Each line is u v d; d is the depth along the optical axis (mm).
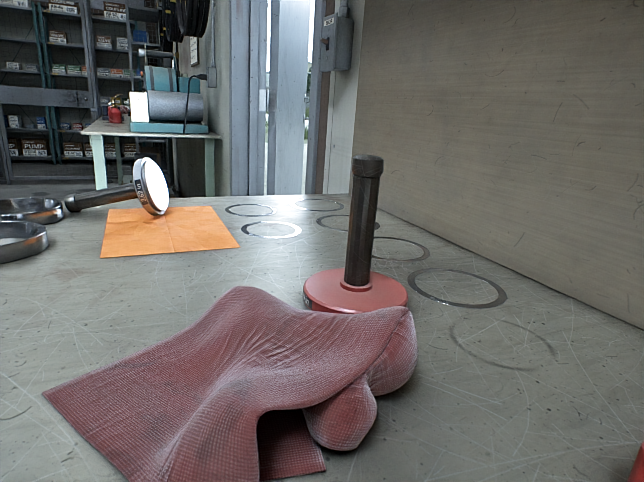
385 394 284
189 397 266
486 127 555
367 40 813
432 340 356
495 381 306
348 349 271
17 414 246
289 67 2270
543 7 467
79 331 336
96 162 2095
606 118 413
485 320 397
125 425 240
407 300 393
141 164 623
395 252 573
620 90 400
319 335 293
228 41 2003
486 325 388
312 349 280
